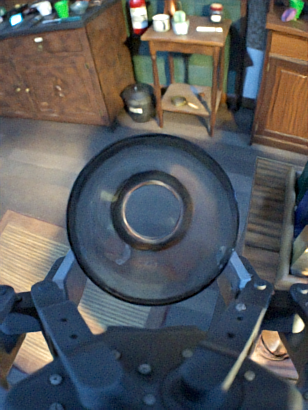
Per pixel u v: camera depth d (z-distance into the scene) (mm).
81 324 81
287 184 526
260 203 530
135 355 76
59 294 104
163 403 58
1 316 90
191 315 1284
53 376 65
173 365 72
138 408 57
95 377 58
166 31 1401
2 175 1943
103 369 61
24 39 1483
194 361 63
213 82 1527
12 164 1993
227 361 62
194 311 1293
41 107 2033
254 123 1663
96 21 1417
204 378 58
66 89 1790
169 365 72
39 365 1190
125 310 1326
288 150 1768
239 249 789
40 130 2171
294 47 1143
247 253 478
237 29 1543
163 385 65
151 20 1685
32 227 1650
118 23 1657
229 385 63
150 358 75
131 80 2113
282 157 1751
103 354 66
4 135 2216
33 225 1658
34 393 58
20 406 53
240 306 88
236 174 1711
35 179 1874
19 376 1160
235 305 89
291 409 51
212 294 1329
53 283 111
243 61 1740
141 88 1882
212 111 1717
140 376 68
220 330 78
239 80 1872
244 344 71
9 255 1557
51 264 1501
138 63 2044
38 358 1211
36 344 1253
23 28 1399
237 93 1976
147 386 64
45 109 2046
